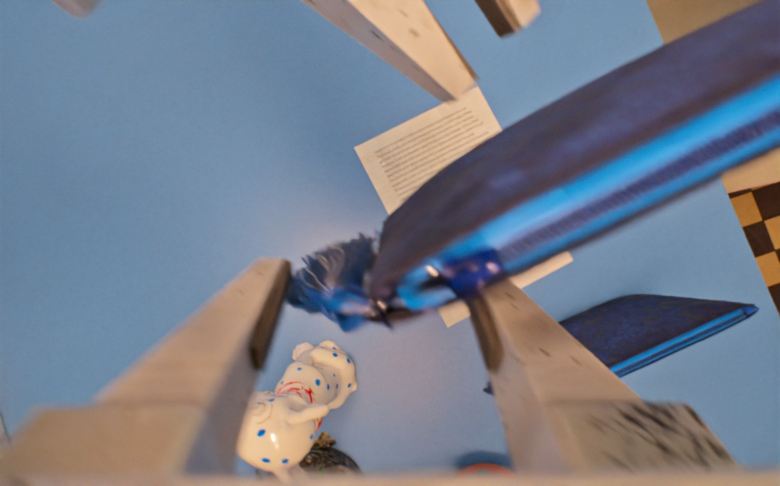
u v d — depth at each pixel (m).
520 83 0.593
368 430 0.547
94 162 0.565
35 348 0.543
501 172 0.092
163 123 0.573
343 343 0.555
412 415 0.550
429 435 0.548
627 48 0.603
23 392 0.538
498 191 0.087
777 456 0.560
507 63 0.595
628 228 0.580
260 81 0.582
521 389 0.068
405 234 0.106
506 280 0.074
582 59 0.599
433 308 0.070
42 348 0.543
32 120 0.568
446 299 0.070
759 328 0.574
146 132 0.571
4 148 0.563
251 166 0.571
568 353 0.071
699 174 0.070
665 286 0.575
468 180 0.106
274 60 0.585
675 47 0.125
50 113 0.569
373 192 0.574
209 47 0.584
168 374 0.062
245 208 0.566
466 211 0.086
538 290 0.569
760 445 0.560
